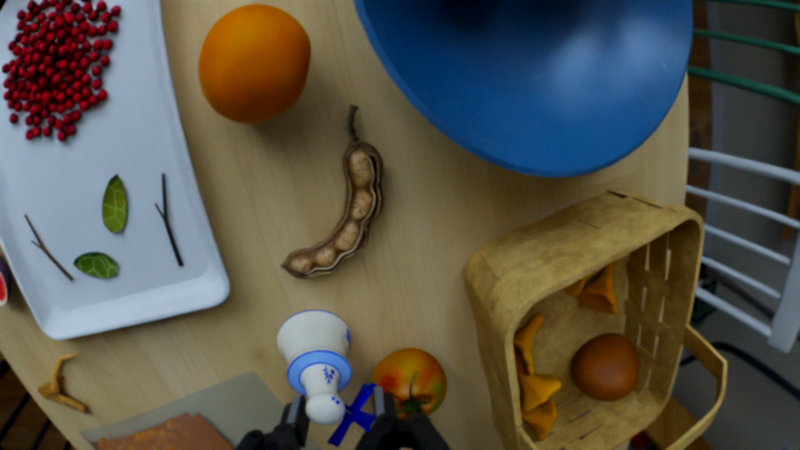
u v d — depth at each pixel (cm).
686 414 174.6
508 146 23.6
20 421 97.8
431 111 20.0
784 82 91.5
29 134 18.9
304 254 28.7
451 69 24.7
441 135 29.5
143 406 30.9
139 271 26.2
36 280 23.0
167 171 24.4
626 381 36.6
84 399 28.7
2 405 92.5
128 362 28.9
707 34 56.6
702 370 173.5
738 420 143.1
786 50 41.6
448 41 24.9
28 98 18.0
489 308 28.0
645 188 37.4
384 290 33.1
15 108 17.7
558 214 33.8
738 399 144.2
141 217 24.9
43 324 23.0
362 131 27.8
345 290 32.1
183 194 25.4
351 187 27.8
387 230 31.2
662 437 168.5
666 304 35.5
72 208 22.8
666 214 27.3
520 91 27.0
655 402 40.2
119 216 24.2
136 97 21.9
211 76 18.1
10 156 19.3
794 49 39.8
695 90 127.3
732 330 148.6
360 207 27.9
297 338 29.8
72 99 19.8
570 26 27.2
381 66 26.4
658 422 178.2
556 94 27.3
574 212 33.2
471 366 39.3
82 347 27.0
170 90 20.8
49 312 24.0
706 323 167.9
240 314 30.3
